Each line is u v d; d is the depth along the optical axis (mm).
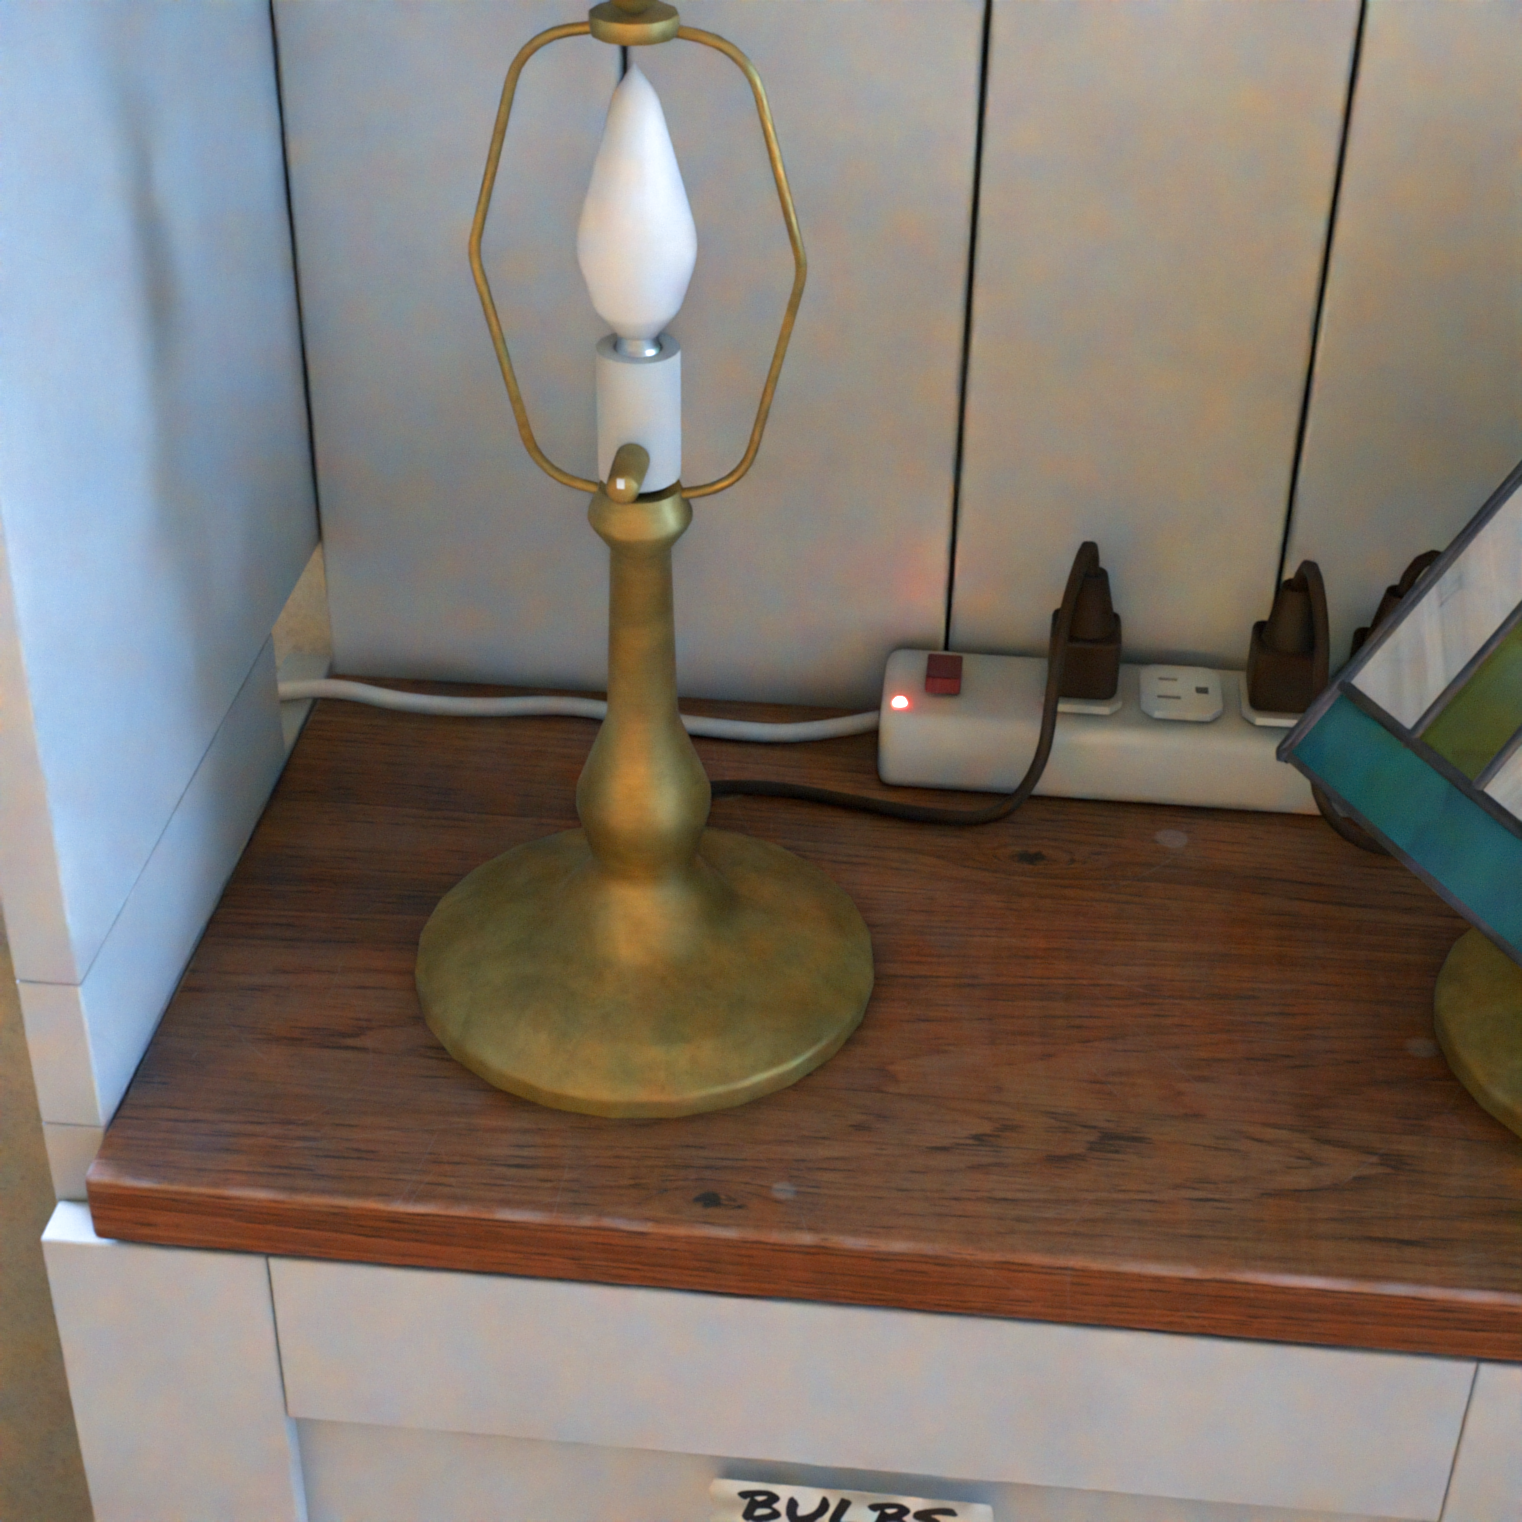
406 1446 802
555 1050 768
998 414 894
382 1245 739
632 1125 760
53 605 683
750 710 962
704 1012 776
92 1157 762
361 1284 753
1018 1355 741
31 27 639
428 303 894
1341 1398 736
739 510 926
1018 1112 768
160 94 740
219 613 834
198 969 821
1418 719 711
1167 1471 761
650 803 767
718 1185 738
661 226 672
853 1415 762
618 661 753
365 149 865
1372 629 888
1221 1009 812
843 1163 747
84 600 706
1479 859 685
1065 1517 788
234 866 872
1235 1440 750
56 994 728
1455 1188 742
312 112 859
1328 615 924
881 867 876
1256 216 845
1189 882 871
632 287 679
